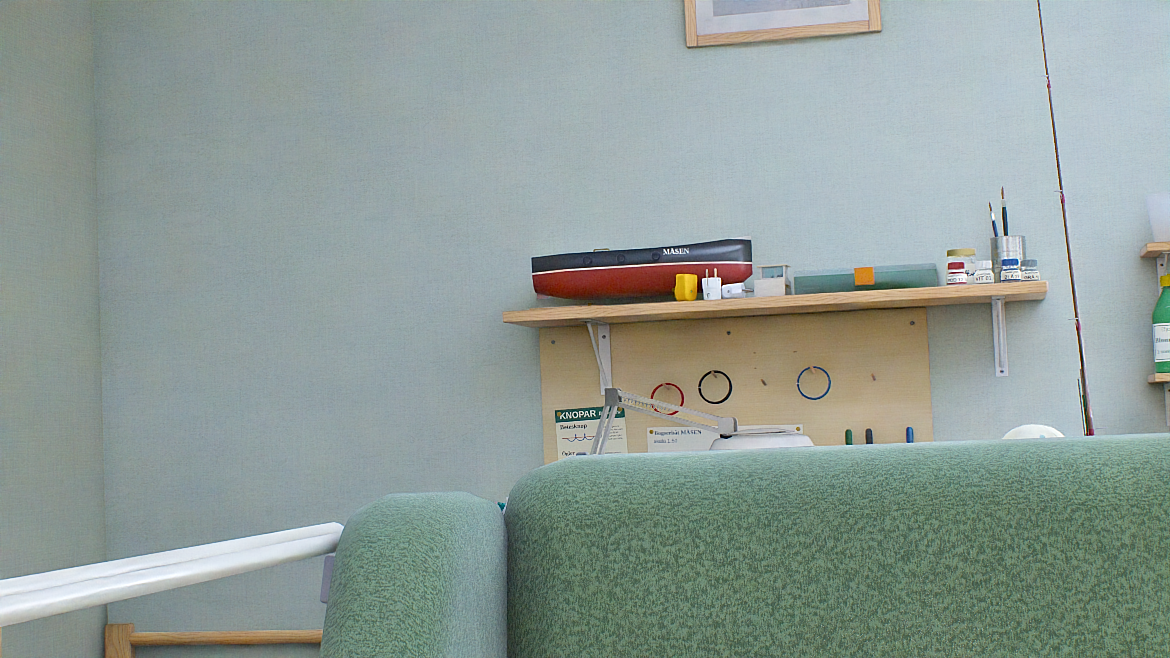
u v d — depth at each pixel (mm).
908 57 3605
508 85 3788
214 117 3934
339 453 3832
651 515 1120
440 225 3807
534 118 3772
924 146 3589
